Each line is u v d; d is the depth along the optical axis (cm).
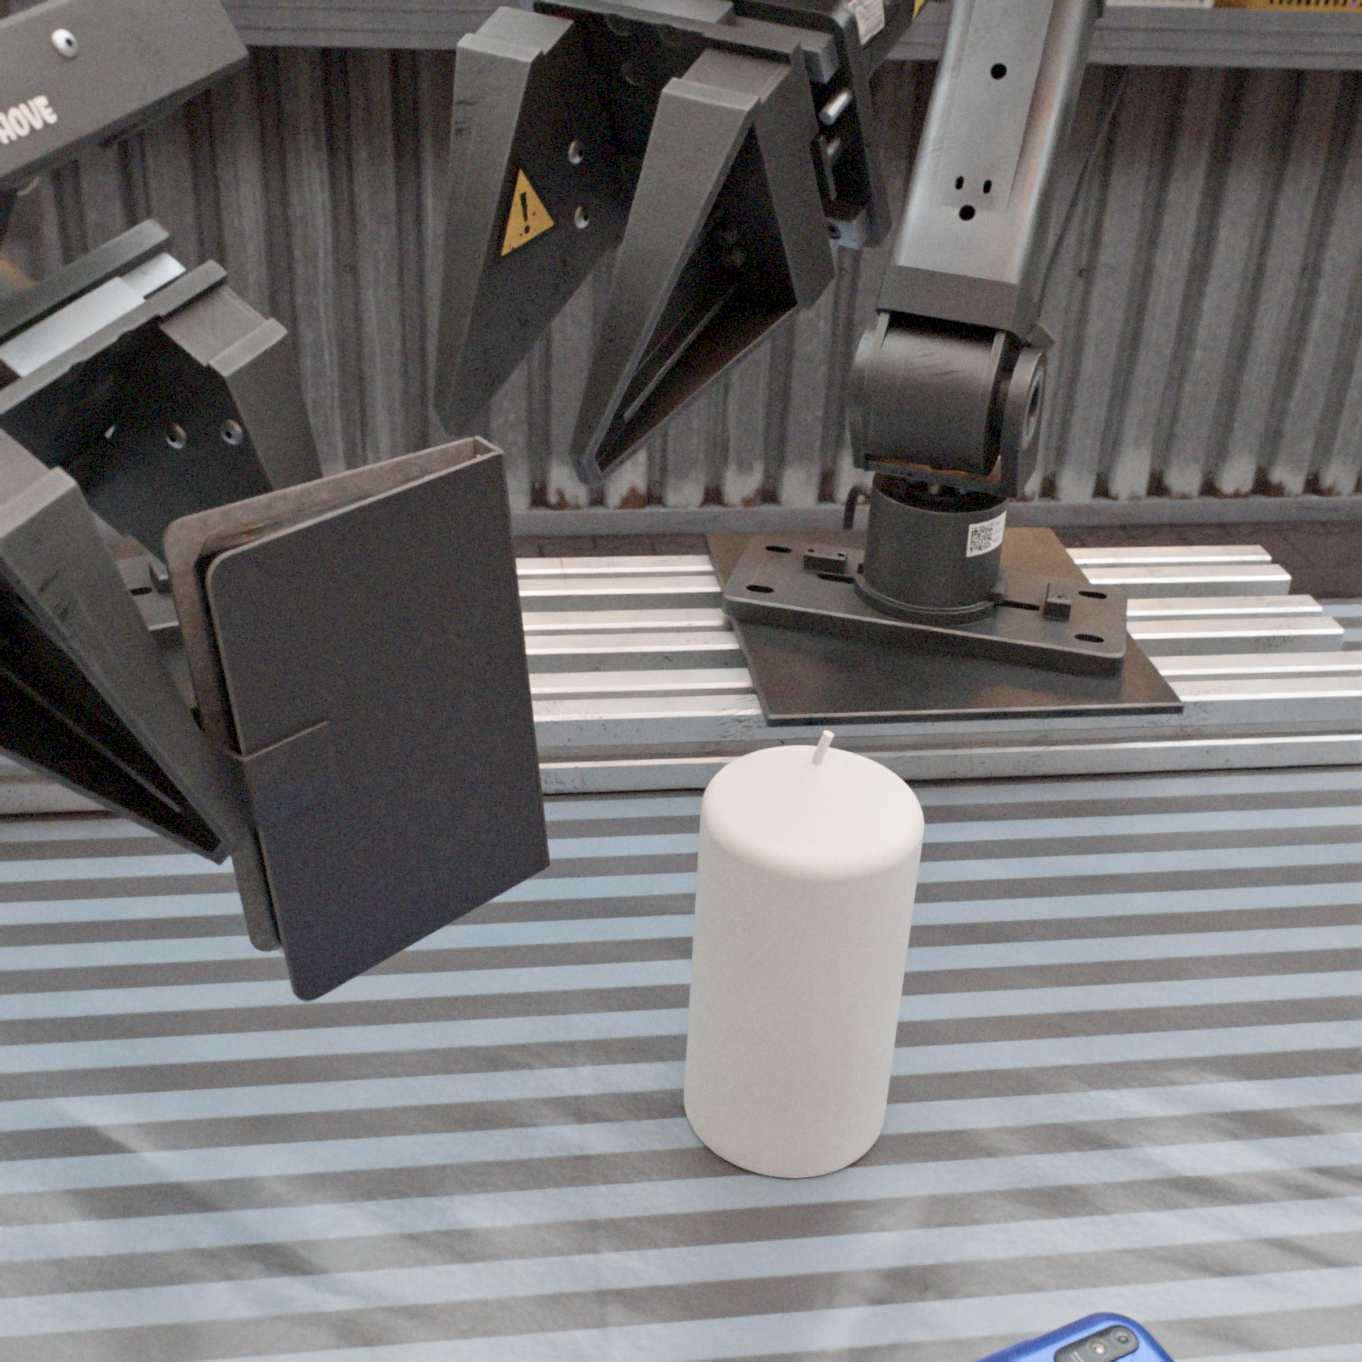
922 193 73.0
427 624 40.4
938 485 77.5
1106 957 67.0
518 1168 55.9
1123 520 318.8
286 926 40.4
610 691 75.7
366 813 41.0
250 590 36.7
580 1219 54.1
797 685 75.4
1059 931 68.3
